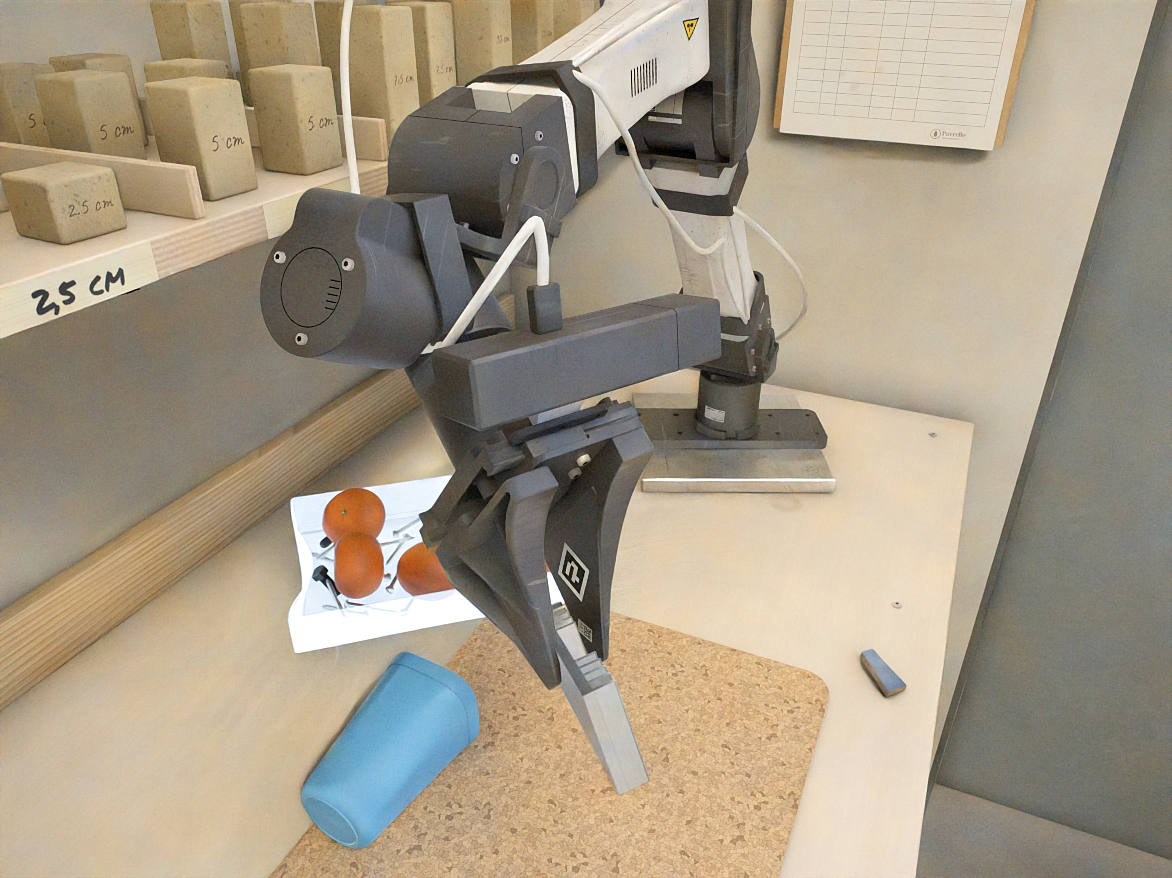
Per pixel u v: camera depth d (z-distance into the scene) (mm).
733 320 755
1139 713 1374
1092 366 1172
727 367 818
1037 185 851
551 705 589
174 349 675
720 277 720
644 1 517
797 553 748
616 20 496
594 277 1099
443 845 495
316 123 443
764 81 911
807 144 922
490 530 395
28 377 571
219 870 484
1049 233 865
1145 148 1037
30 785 532
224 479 731
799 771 543
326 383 852
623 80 483
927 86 834
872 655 627
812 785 539
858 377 1015
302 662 627
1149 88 1009
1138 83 926
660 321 345
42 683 606
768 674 616
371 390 893
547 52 468
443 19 532
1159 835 1460
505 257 316
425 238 367
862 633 660
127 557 653
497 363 301
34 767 544
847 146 907
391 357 374
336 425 852
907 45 826
